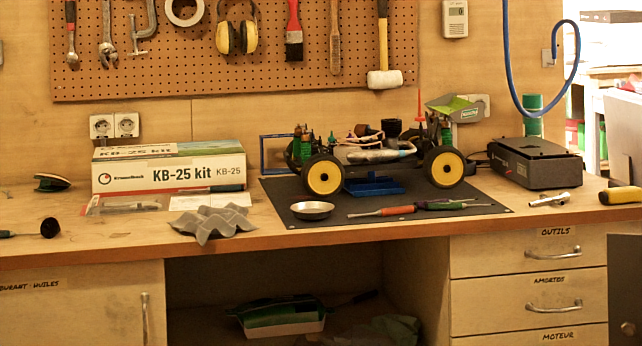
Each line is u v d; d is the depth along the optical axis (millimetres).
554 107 2844
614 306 969
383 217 2083
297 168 2437
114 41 2576
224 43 2554
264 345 2304
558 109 2847
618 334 969
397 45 2725
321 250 2661
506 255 2100
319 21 2681
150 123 2621
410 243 2388
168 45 2603
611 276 969
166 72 2604
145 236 1986
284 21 2662
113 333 1943
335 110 2718
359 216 2097
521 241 2106
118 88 2580
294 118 2696
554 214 2086
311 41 2678
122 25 2579
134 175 2364
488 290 2094
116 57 2552
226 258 2612
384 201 2232
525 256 2106
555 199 2150
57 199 2352
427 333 2262
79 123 2585
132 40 2585
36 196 2392
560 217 2089
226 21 2583
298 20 2670
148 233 2009
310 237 1984
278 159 2690
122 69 2581
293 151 2394
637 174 3786
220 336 2370
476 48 2794
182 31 2610
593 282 2141
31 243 1955
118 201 2313
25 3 2552
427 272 2246
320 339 2315
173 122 2633
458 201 2179
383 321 2331
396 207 2100
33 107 2562
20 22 2551
